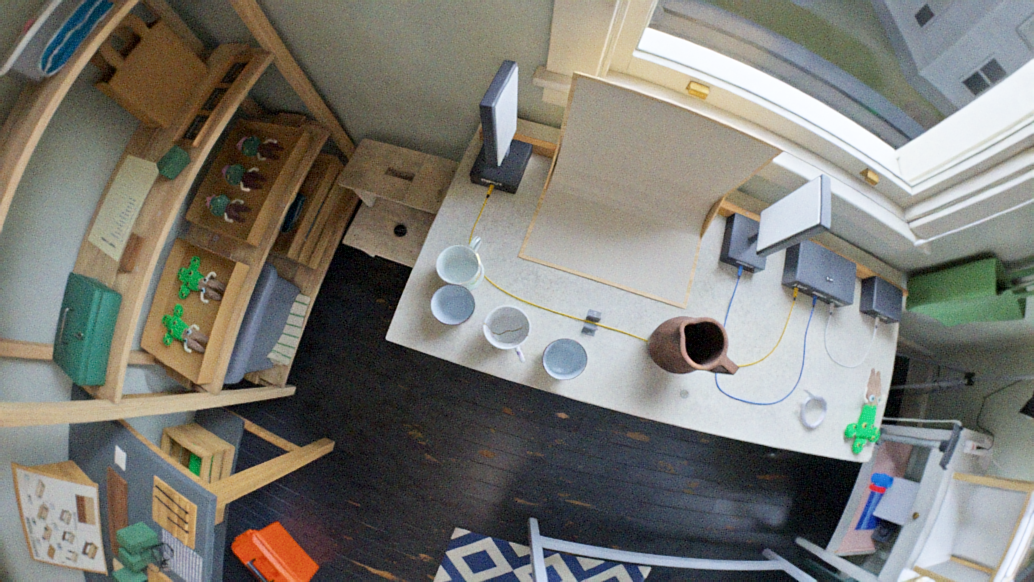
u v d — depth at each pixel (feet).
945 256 2.289
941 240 2.150
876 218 2.268
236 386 4.974
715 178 2.440
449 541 4.635
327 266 4.950
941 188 1.802
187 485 2.114
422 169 3.940
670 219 2.907
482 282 2.827
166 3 1.805
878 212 2.264
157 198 2.191
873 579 2.583
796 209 2.101
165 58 1.918
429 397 5.015
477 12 2.026
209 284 3.344
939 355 4.401
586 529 4.687
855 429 2.539
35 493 1.329
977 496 2.189
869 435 2.520
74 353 1.670
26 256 1.545
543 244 2.865
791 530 4.593
